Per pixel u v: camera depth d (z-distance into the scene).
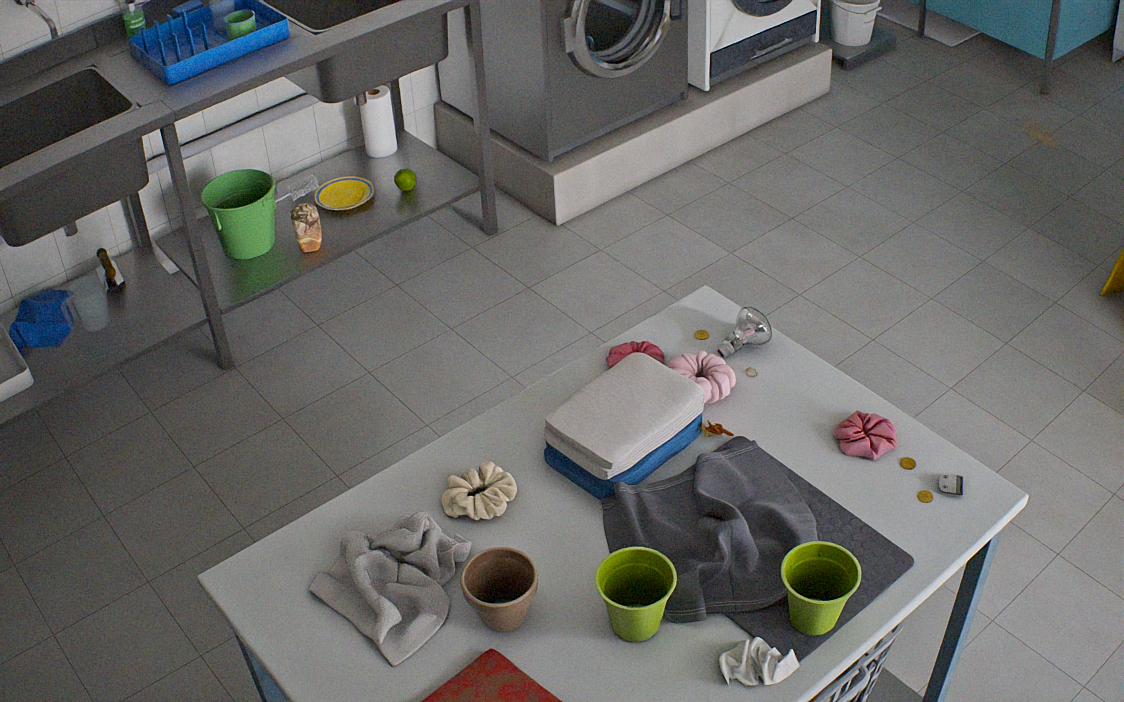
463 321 3.797
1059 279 3.831
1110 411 3.336
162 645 2.859
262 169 4.121
